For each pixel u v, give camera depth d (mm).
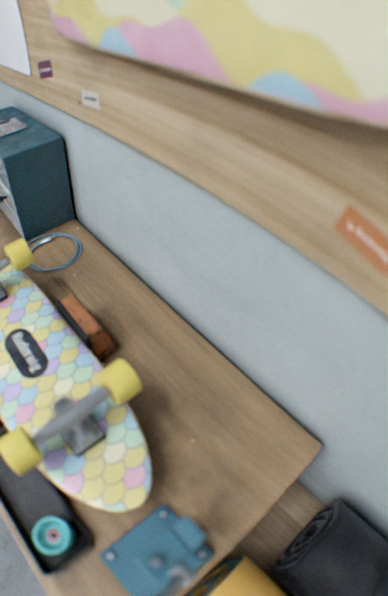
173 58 325
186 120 446
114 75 503
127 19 332
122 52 377
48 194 851
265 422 619
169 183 572
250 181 423
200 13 264
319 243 391
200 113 421
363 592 470
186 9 271
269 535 669
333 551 511
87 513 484
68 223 954
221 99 384
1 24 710
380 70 190
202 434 596
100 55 500
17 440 400
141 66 448
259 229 472
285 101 268
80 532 459
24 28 639
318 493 715
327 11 192
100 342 647
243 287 564
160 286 788
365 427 493
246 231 494
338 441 565
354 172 311
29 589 982
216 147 434
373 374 434
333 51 206
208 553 449
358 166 304
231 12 243
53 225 928
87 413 469
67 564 425
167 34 307
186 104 430
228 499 520
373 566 491
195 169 487
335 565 497
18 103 917
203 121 425
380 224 317
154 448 572
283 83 255
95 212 860
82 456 479
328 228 370
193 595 522
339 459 588
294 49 226
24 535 436
